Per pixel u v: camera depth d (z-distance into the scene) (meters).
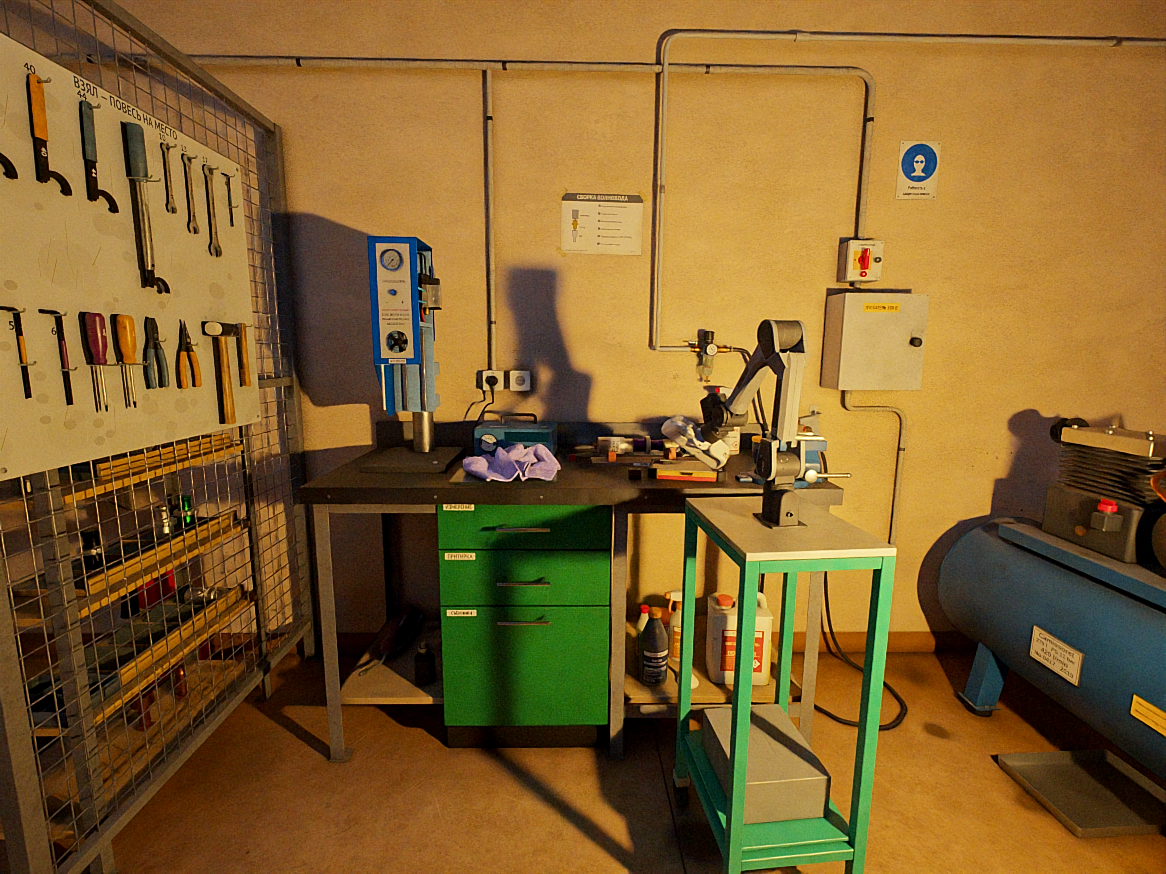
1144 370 2.092
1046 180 1.978
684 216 1.974
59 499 1.134
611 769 1.610
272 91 1.886
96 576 1.272
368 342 2.023
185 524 1.722
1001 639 1.737
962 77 1.919
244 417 1.660
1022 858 1.336
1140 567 1.470
